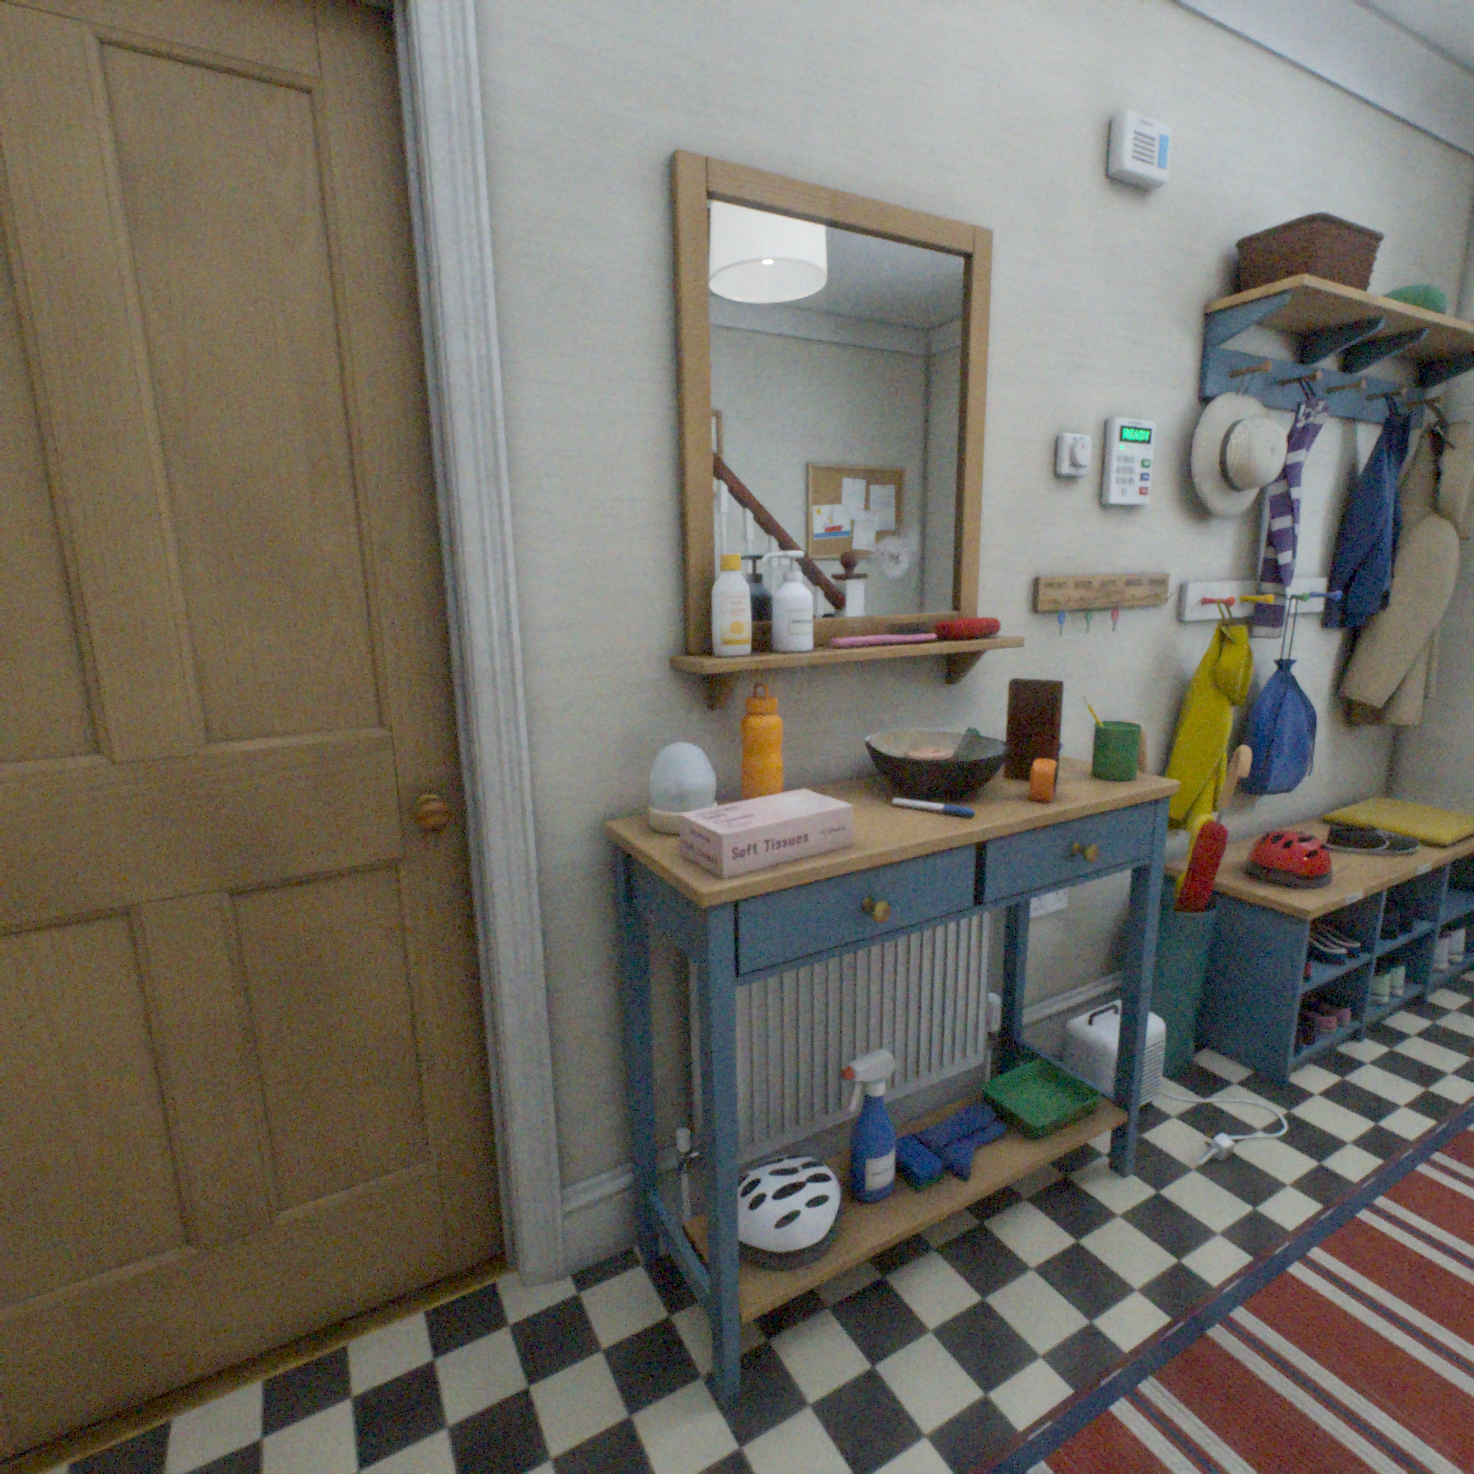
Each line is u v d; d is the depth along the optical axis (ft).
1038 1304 4.492
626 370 4.071
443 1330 4.411
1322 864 6.366
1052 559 5.799
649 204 3.989
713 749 4.689
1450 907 7.586
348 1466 3.741
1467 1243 4.807
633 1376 4.135
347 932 4.158
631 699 4.385
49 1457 3.795
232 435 3.570
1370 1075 6.435
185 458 3.502
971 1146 4.950
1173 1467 3.641
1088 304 5.551
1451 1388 3.964
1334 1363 4.104
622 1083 4.768
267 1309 4.248
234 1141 4.032
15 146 3.064
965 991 5.590
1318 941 6.758
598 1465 3.724
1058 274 5.372
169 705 3.596
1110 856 4.709
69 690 3.441
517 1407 3.993
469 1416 3.960
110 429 3.338
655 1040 4.831
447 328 3.624
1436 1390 3.956
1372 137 6.833
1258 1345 4.202
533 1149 4.500
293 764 3.877
